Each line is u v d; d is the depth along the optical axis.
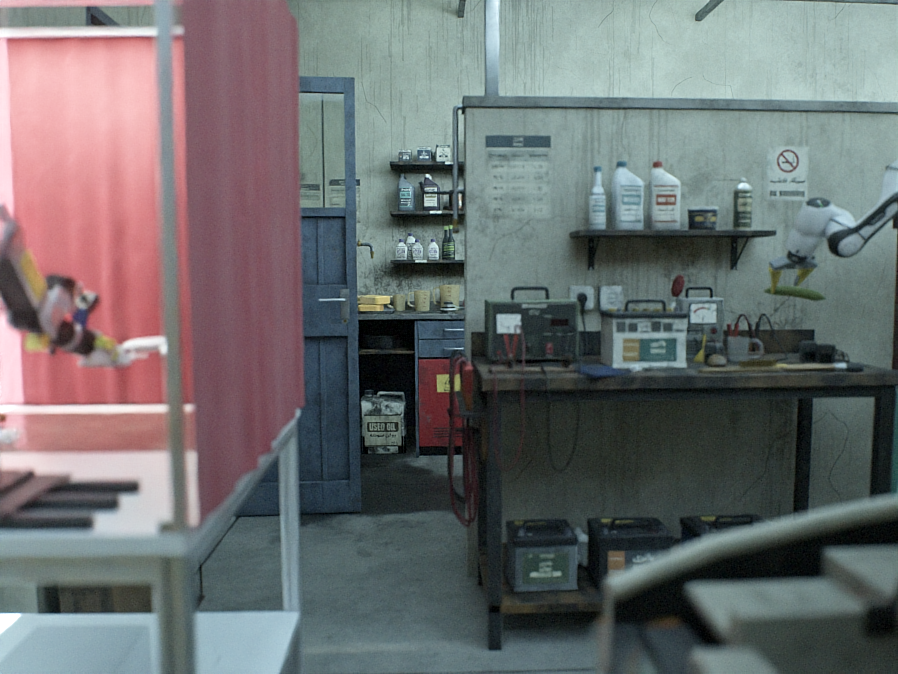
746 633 0.763
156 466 1.329
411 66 4.926
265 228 1.476
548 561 2.278
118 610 2.130
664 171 2.546
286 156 1.698
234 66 1.203
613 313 2.282
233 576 2.757
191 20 0.978
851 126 2.667
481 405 2.300
